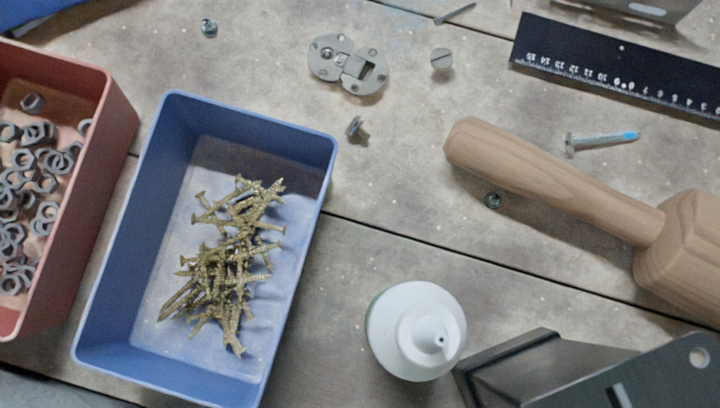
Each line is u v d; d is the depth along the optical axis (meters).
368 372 0.393
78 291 0.399
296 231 0.404
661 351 0.245
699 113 0.410
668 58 0.416
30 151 0.379
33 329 0.347
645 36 0.428
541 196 0.375
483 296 0.401
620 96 0.421
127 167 0.411
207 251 0.387
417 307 0.267
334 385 0.392
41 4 0.404
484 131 0.374
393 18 0.428
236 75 0.421
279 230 0.383
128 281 0.367
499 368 0.341
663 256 0.352
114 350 0.367
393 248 0.405
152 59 0.423
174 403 0.390
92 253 0.403
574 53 0.416
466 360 0.386
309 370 0.393
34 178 0.385
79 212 0.359
